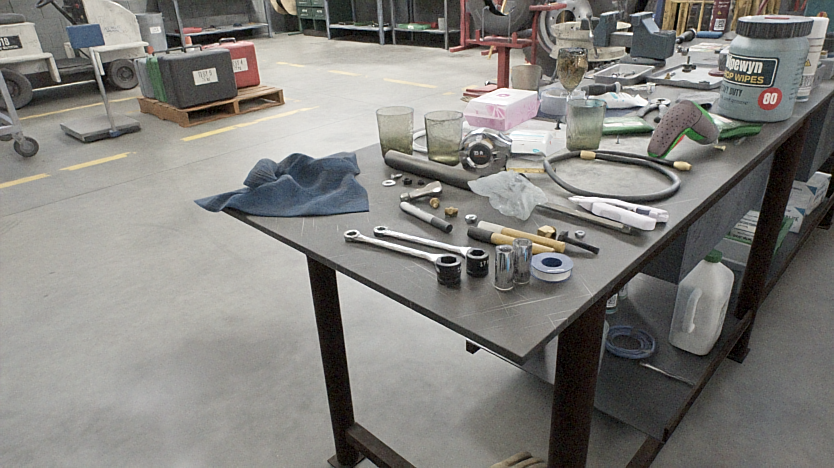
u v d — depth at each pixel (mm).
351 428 1406
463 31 7568
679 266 1159
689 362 1564
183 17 9305
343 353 1320
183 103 4577
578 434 828
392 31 8316
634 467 1266
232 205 946
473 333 631
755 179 1429
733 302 1814
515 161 1134
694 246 1187
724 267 1555
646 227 811
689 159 1101
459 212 923
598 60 4259
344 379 1347
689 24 4882
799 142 1464
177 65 4457
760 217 1594
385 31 9184
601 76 1672
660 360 1577
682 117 1066
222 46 5024
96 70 4174
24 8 7754
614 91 1479
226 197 981
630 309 1803
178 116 4637
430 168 1046
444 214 919
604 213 861
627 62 1975
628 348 1629
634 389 1478
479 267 728
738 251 1927
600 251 785
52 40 8088
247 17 10107
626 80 1636
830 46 1676
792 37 1211
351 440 1394
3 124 4426
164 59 4444
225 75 4768
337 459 1479
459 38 8184
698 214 973
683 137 1203
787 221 2051
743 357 1782
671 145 1085
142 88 5022
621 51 4332
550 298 685
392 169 1123
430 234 855
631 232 832
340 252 815
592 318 734
